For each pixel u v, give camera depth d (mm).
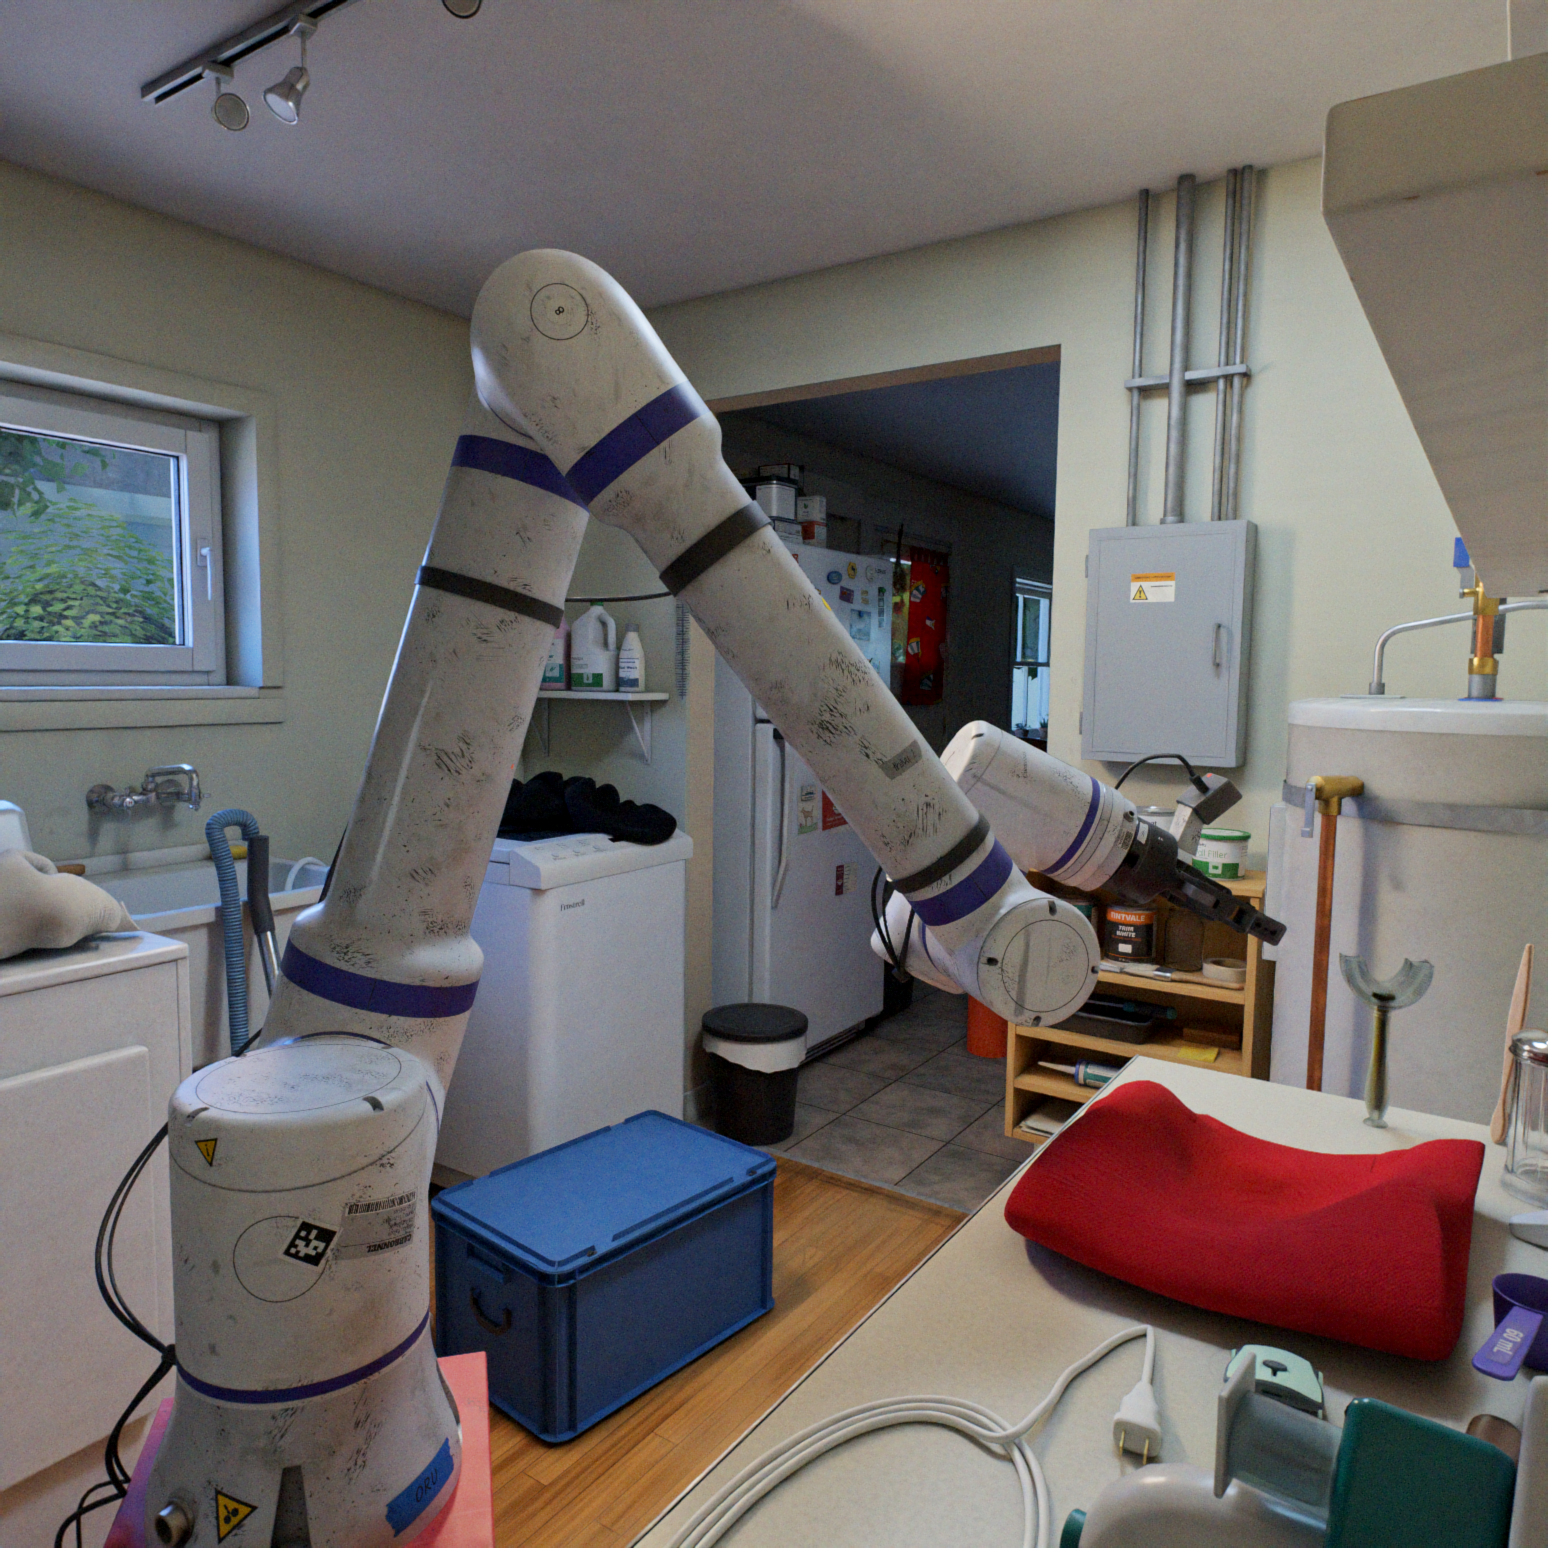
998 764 969
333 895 885
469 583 857
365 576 3036
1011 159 2215
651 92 1975
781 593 786
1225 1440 312
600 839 2707
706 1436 1937
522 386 744
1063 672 2543
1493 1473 278
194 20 1772
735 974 3459
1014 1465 608
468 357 3282
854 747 807
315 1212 669
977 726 995
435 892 877
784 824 3335
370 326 3003
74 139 2180
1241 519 2309
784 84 1943
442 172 2304
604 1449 1902
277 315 2781
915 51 1835
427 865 870
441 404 3211
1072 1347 716
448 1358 894
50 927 1497
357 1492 685
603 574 3317
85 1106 1483
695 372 3078
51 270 2357
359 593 3023
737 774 3405
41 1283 1450
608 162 2250
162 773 2474
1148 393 2398
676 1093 2920
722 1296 2211
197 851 2678
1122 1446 606
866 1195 2840
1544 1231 848
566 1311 1904
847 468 5119
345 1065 755
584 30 1787
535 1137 2526
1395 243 201
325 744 2964
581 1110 2610
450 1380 866
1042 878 2519
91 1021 1509
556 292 724
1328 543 2220
